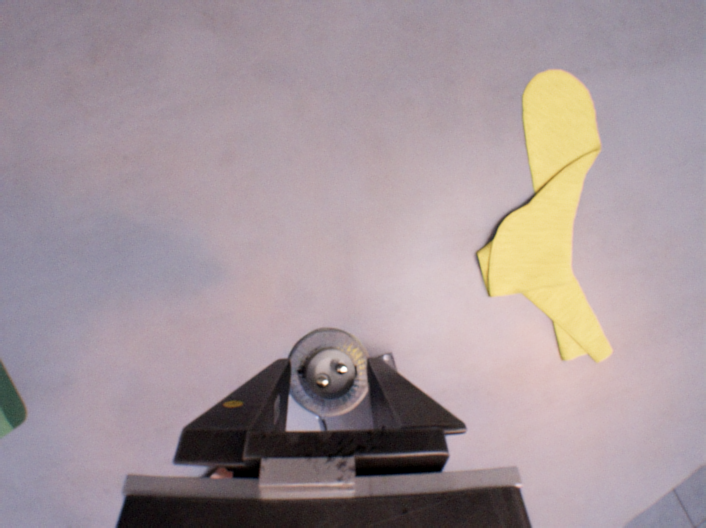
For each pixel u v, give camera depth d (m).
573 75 0.392
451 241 0.391
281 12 0.398
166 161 0.397
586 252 0.389
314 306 0.392
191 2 0.400
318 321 0.392
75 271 0.397
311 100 0.396
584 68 0.392
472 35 0.394
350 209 0.393
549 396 0.387
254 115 0.396
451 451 0.387
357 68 0.395
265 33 0.398
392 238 0.392
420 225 0.392
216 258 0.394
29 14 0.403
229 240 0.394
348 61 0.396
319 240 0.393
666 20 0.391
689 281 0.386
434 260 0.391
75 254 0.397
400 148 0.393
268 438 0.090
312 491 0.084
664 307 0.386
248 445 0.088
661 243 0.388
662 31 0.391
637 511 0.383
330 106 0.395
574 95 0.389
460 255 0.391
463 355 0.389
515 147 0.392
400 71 0.395
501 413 0.387
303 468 0.084
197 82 0.398
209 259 0.394
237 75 0.397
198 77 0.398
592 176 0.390
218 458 0.089
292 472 0.083
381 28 0.396
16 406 0.394
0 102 0.402
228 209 0.395
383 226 0.392
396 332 0.390
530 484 0.385
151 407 0.393
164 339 0.394
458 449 0.387
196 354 0.393
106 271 0.396
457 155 0.392
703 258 0.387
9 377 0.395
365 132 0.394
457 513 0.081
